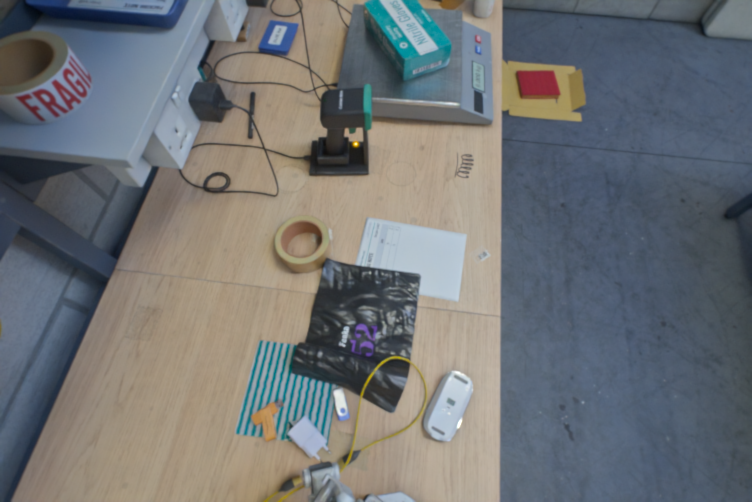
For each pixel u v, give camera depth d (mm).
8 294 661
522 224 1865
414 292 771
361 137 934
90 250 732
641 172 1988
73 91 492
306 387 699
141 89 521
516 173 1986
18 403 703
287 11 1123
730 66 2297
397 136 935
